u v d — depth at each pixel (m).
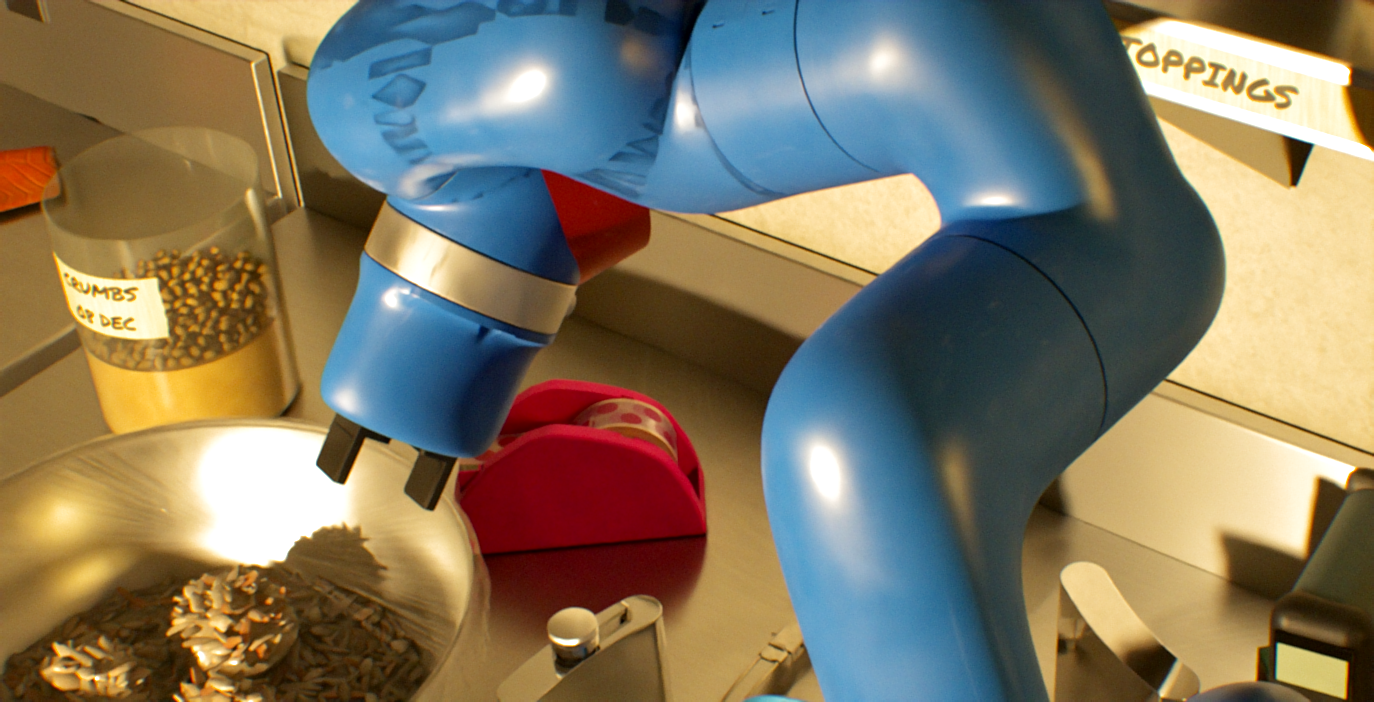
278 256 1.775
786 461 0.790
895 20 0.811
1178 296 0.832
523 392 1.502
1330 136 0.950
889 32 0.813
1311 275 1.310
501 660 1.431
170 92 1.864
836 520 0.781
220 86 1.819
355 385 0.999
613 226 1.003
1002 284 0.799
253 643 1.361
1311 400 1.349
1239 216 1.320
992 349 0.785
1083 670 1.257
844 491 0.776
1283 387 1.357
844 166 0.861
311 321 1.709
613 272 1.640
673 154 0.896
